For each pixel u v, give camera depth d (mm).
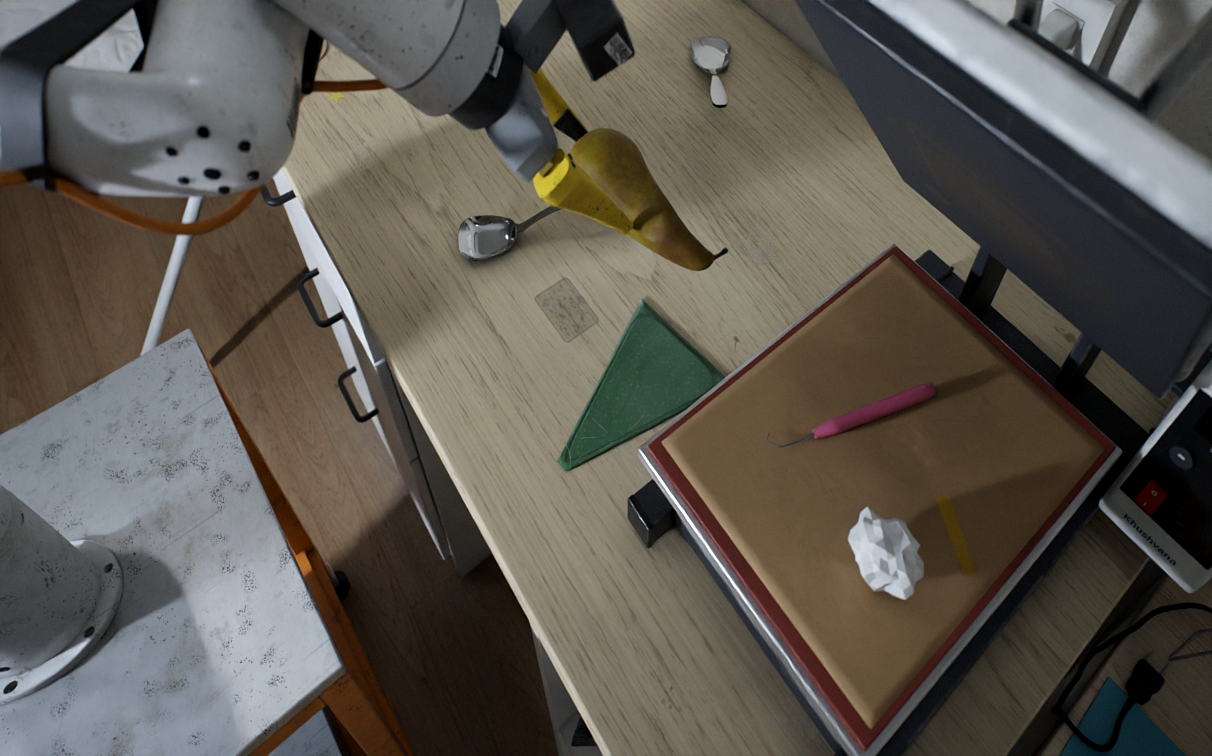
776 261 852
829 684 487
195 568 834
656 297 819
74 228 2071
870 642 502
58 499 876
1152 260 293
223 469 902
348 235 858
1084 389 698
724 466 571
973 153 379
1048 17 721
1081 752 707
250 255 2032
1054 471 575
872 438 588
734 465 571
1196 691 743
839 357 629
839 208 901
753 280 836
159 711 755
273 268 2009
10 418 1743
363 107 983
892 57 354
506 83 475
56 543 754
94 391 957
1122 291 367
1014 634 628
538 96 511
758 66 1053
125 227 2077
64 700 762
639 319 799
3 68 347
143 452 911
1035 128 317
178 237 1525
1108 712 727
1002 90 325
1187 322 323
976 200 468
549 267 839
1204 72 678
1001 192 399
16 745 745
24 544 713
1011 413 603
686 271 840
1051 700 1070
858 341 639
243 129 384
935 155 455
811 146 962
